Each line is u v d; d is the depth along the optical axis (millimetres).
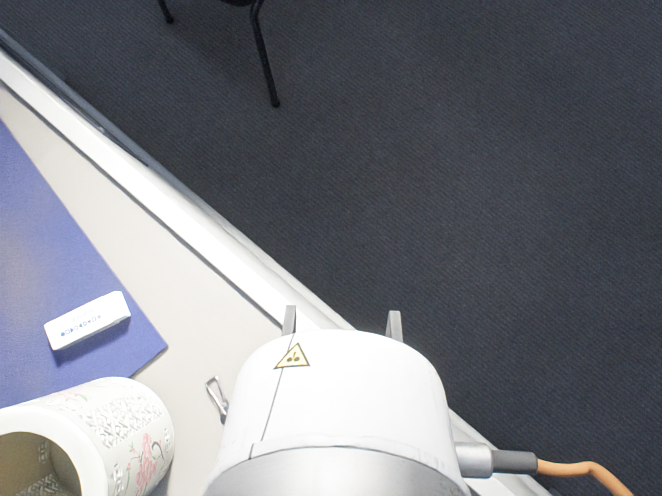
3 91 460
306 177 1550
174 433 407
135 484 329
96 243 434
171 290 424
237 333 415
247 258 524
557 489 1379
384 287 1487
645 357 1417
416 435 142
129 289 426
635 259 1458
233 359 413
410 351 171
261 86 1602
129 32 1657
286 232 1528
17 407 294
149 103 1616
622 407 1401
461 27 1594
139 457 336
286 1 1641
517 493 415
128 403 362
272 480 115
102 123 819
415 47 1592
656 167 1494
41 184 440
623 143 1510
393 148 1548
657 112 1518
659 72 1536
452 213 1508
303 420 140
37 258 430
